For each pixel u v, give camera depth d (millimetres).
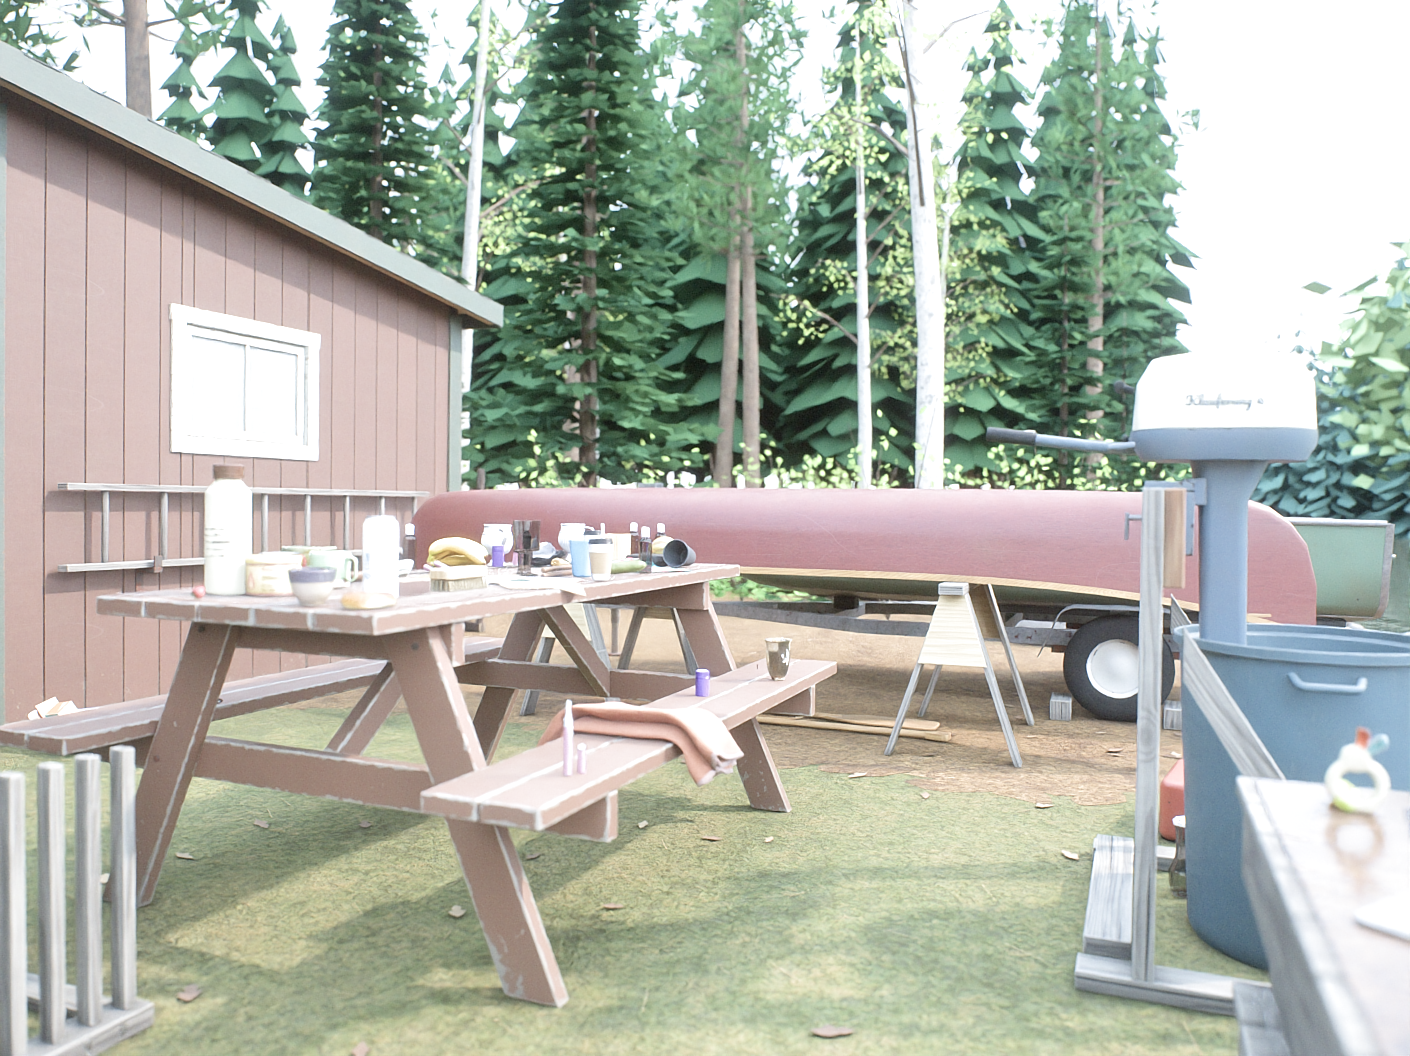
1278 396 2149
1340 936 956
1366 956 913
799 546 4059
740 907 2414
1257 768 1887
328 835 2896
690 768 2150
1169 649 4501
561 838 2900
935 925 2320
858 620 5246
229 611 1953
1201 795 2214
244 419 5393
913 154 9397
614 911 2382
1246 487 2244
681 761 3766
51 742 2157
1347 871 1131
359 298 6140
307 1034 1808
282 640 2219
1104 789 3458
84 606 4565
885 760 3840
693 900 2454
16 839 1617
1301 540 3746
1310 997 974
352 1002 1928
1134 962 1967
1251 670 2084
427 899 2438
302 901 2413
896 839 2923
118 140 4522
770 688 2844
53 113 4380
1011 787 3474
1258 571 3754
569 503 4632
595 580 2692
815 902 2450
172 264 4945
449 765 2006
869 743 4115
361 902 2413
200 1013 1875
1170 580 1958
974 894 2509
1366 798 1351
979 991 2001
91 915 1736
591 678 3278
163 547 4846
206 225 5121
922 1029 1853
